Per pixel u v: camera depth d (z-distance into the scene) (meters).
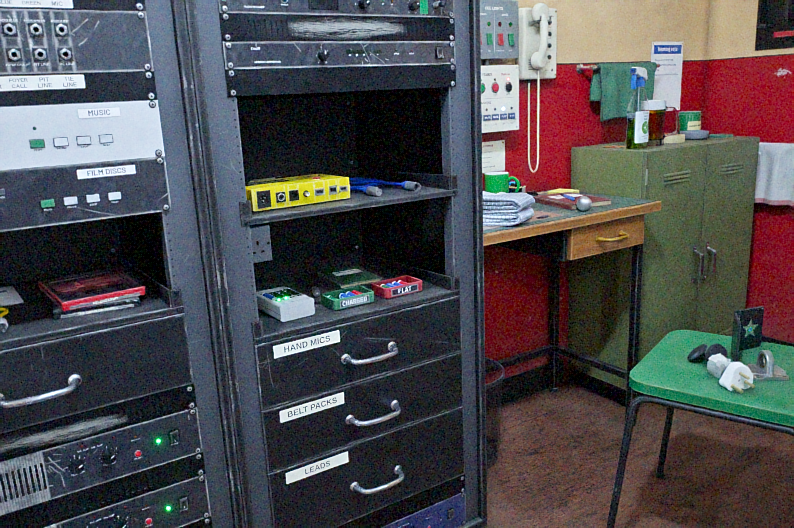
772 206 2.623
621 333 2.375
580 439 2.202
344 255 1.775
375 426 1.436
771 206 2.627
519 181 2.192
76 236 1.417
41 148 1.005
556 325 2.495
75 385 1.064
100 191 1.060
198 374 1.206
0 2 0.944
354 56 1.252
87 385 1.103
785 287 2.635
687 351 1.661
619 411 2.378
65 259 1.414
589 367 2.532
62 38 0.994
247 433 1.280
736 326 1.567
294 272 1.705
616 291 2.361
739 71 2.641
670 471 1.997
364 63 1.266
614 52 2.453
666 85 2.638
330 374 1.351
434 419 1.523
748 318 1.633
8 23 0.951
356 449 1.421
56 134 1.012
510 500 1.894
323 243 1.735
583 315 2.512
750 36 2.583
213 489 1.264
